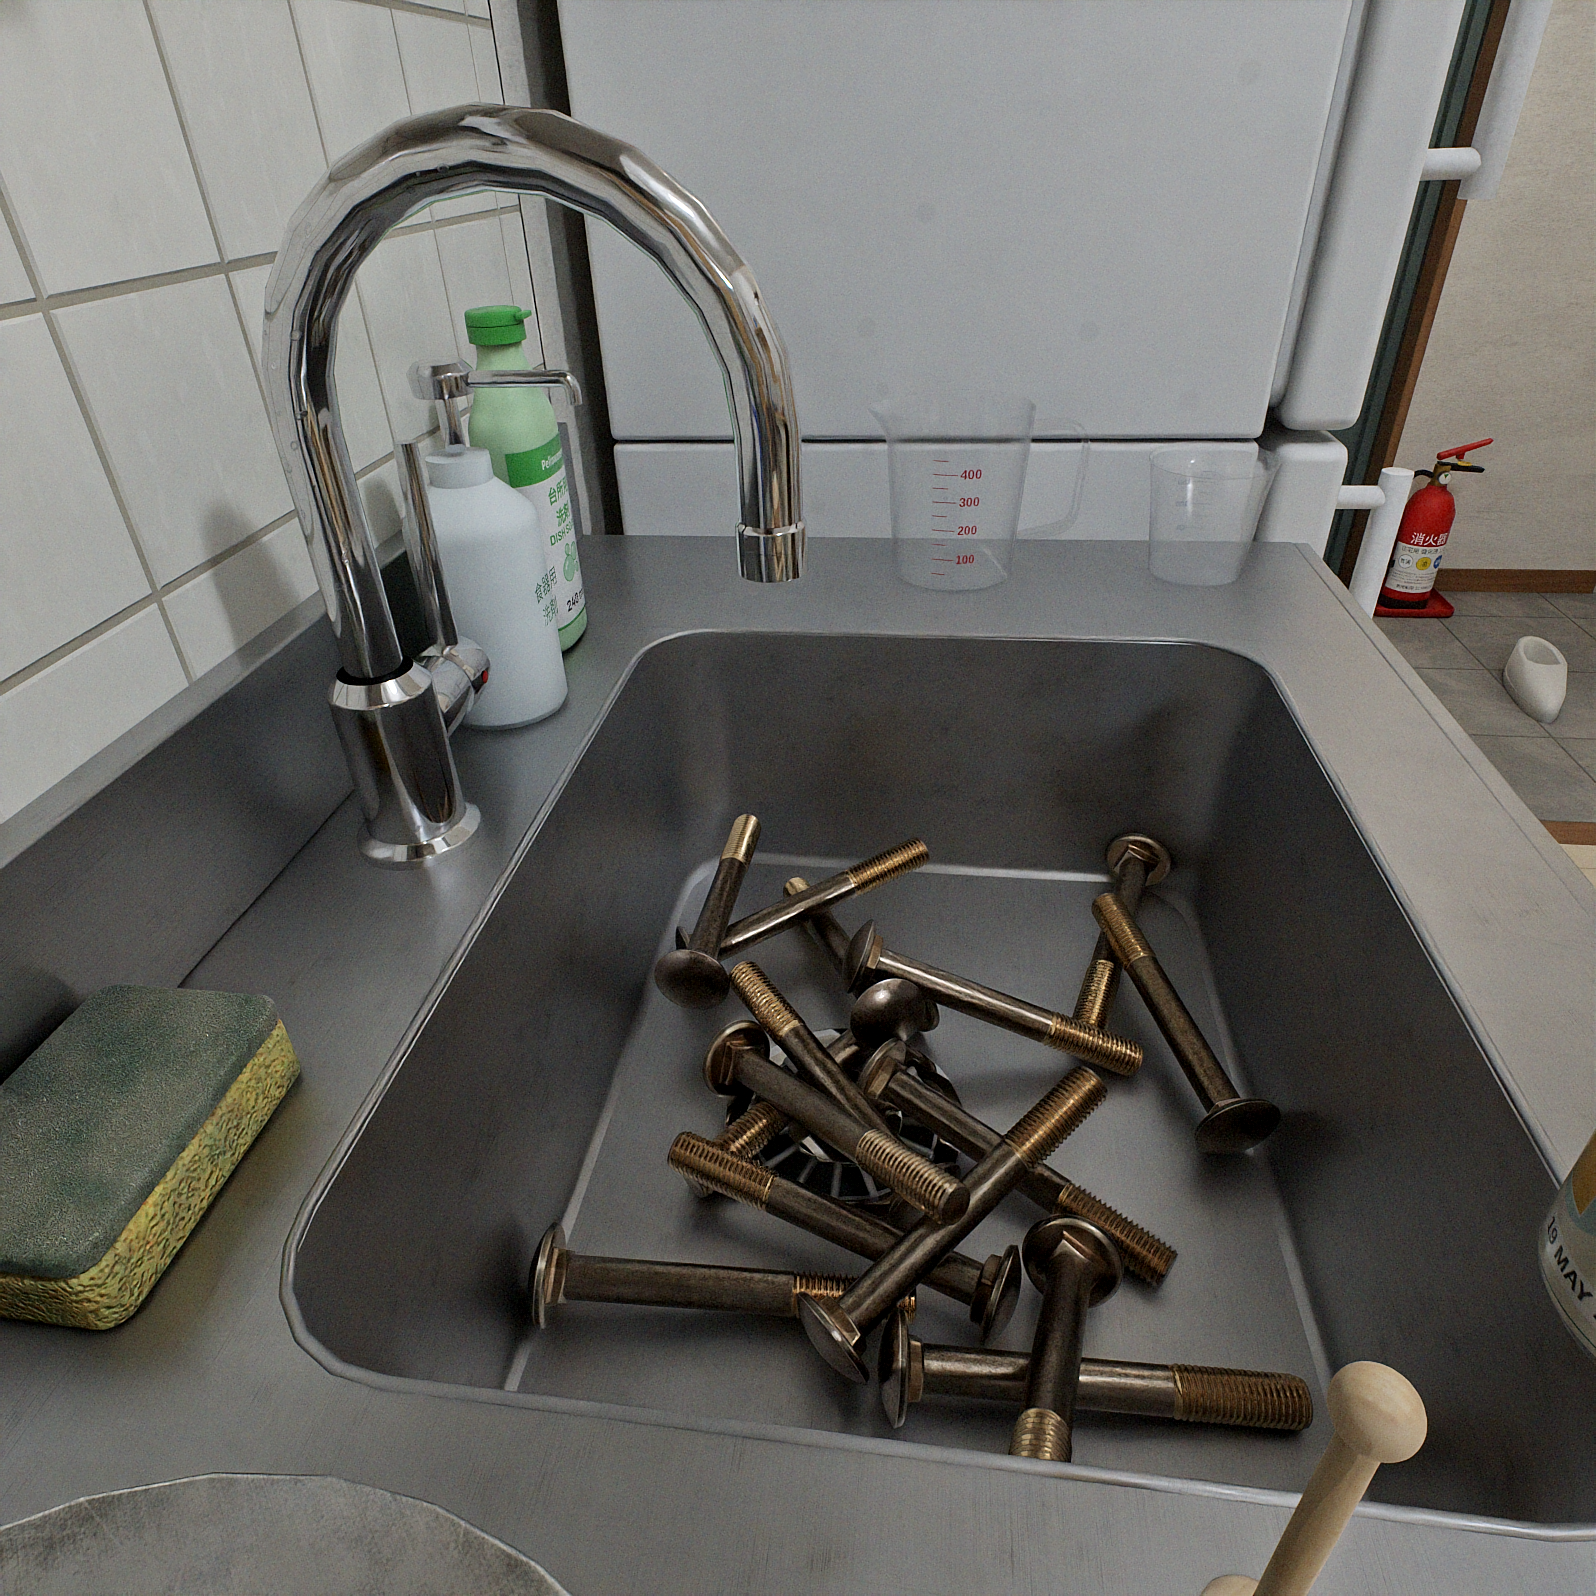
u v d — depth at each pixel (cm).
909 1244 41.5
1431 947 37.4
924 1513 22.9
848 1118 45.8
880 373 74.2
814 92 65.6
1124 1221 44.8
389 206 31.3
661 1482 23.6
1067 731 63.7
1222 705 60.1
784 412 33.1
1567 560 255.6
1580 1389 27.6
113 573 36.5
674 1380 41.8
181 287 39.2
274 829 43.3
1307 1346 42.0
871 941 52.5
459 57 60.2
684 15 64.3
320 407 35.4
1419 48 60.4
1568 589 258.6
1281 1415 38.5
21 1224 26.2
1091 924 64.3
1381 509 78.1
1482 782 46.4
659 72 66.1
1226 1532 22.3
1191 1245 45.9
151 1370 26.2
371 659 40.2
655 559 74.6
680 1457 24.0
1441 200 224.9
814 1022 58.2
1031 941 63.2
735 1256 46.3
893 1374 38.3
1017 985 60.1
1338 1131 42.8
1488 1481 30.9
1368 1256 39.3
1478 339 232.5
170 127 38.3
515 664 52.1
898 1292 40.7
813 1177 49.6
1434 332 232.9
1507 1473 30.1
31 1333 27.1
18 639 32.8
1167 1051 55.4
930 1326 43.3
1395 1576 21.6
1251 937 54.8
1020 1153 43.2
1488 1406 31.3
